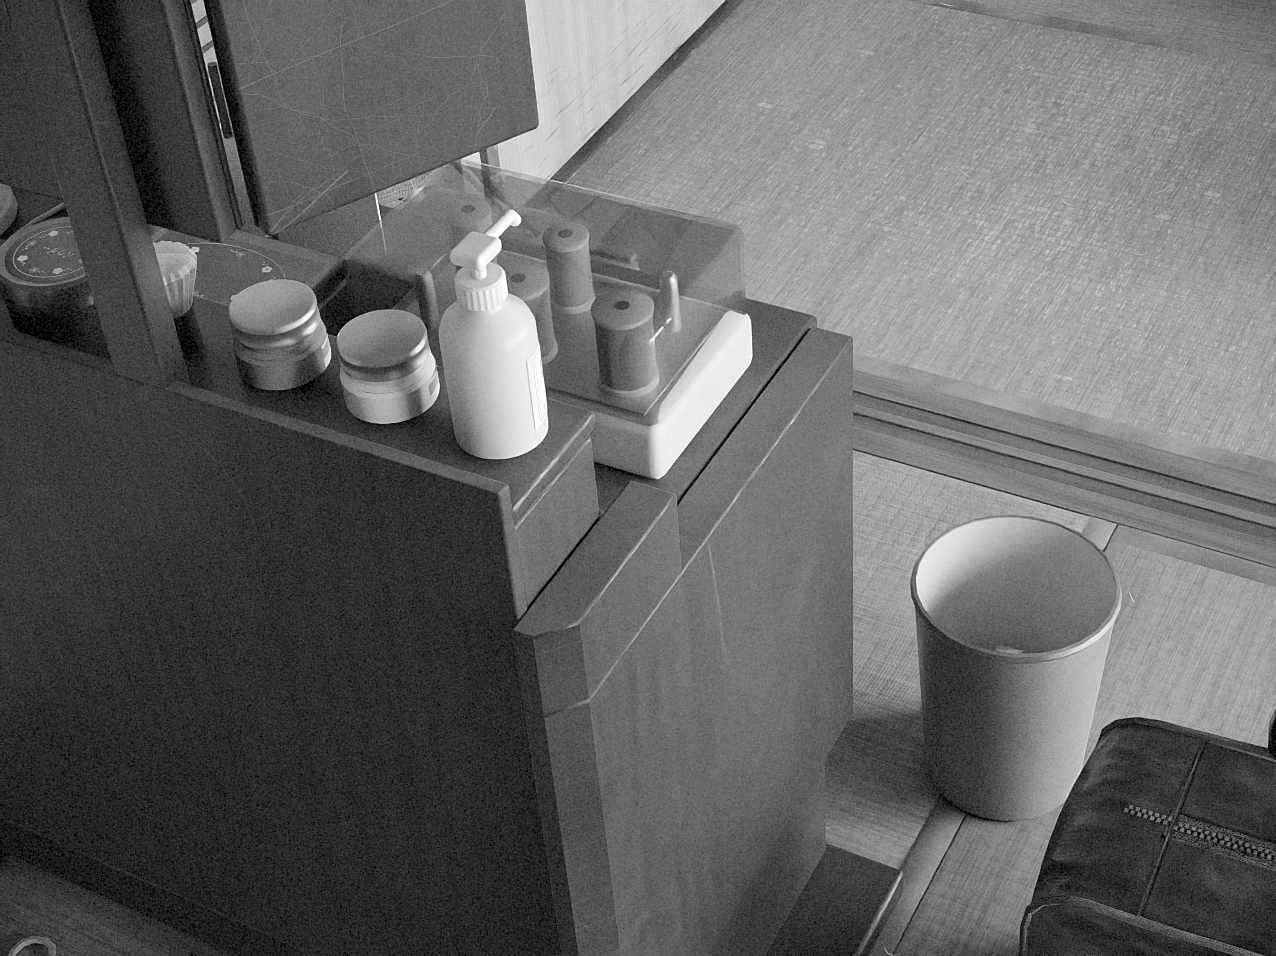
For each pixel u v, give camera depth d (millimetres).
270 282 1229
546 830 1280
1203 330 2404
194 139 1088
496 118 1177
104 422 1254
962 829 1875
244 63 1066
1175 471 2221
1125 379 2346
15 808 1670
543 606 1179
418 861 1401
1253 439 2253
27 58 1077
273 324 1197
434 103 1147
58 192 1173
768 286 2530
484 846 1346
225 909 1596
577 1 2668
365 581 1223
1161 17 2958
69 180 1124
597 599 1182
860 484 2242
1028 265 2525
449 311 1128
